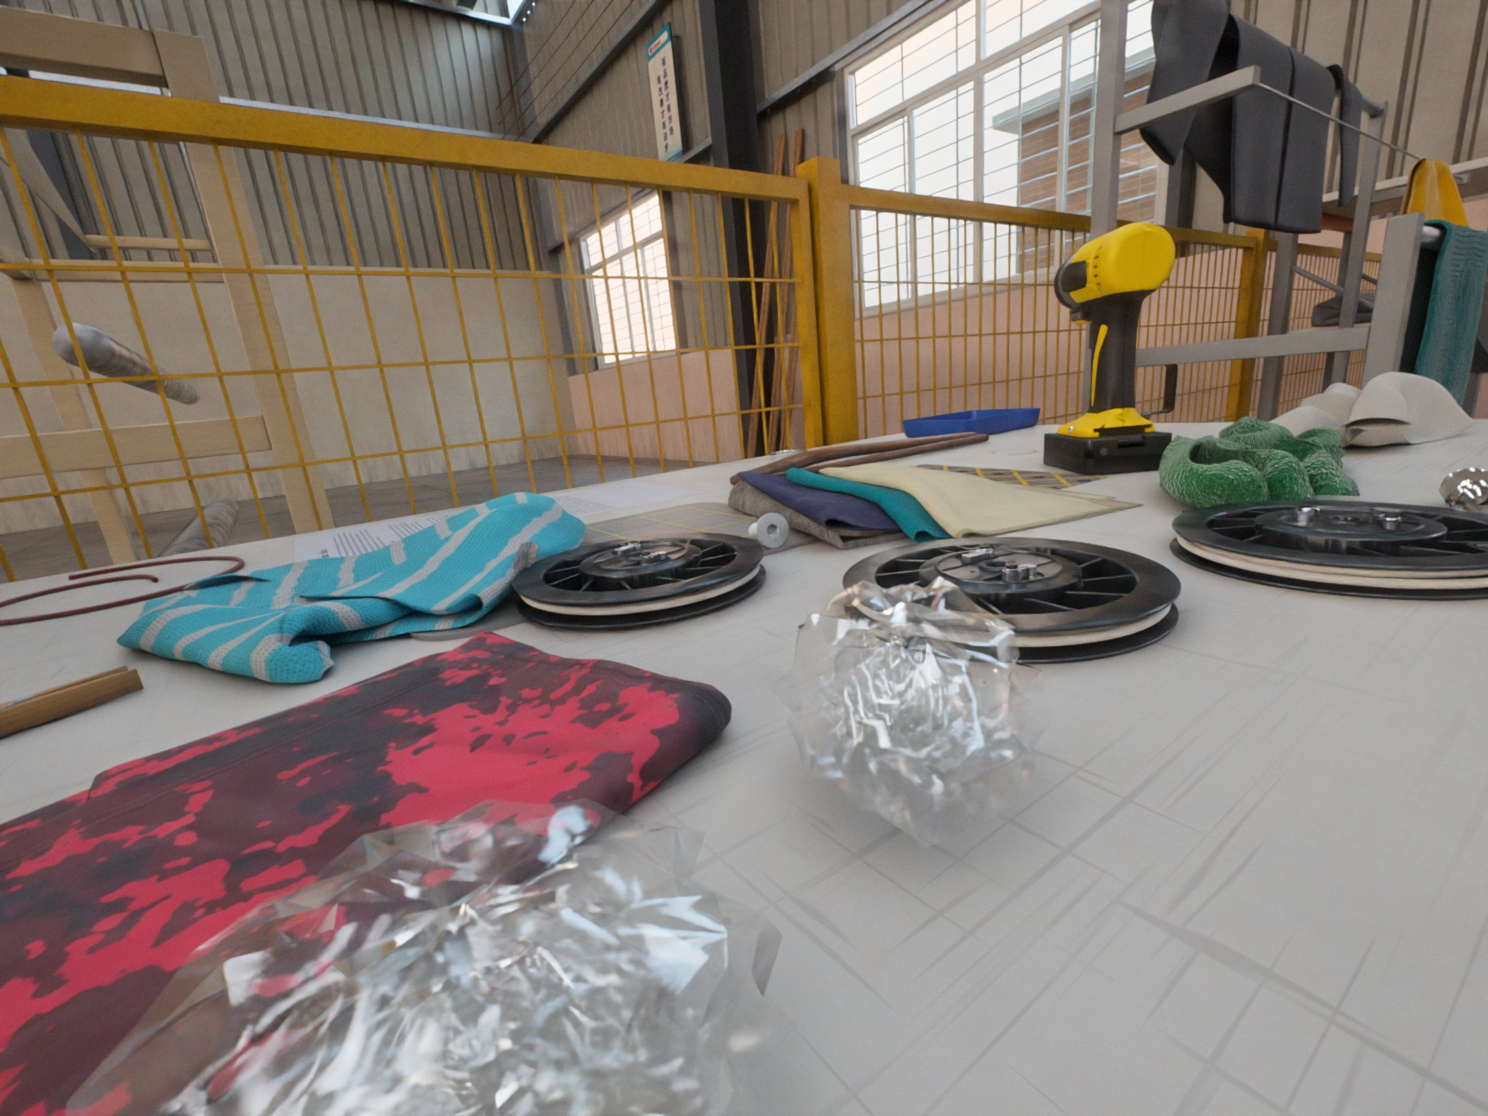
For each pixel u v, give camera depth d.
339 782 0.184
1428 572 0.260
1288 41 3.413
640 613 0.315
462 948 0.133
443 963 0.130
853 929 0.129
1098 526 0.416
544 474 9.061
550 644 0.300
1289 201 1.462
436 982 0.126
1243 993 0.109
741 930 0.131
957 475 0.481
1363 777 0.159
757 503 0.517
